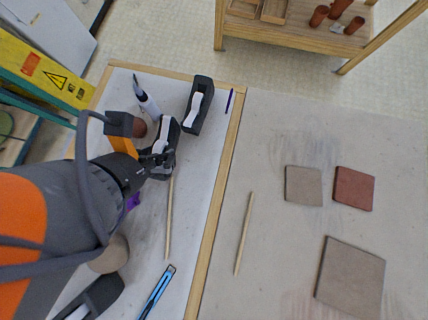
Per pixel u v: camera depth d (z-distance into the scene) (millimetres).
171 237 315
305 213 324
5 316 62
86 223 105
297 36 1144
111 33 1476
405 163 347
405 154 352
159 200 331
